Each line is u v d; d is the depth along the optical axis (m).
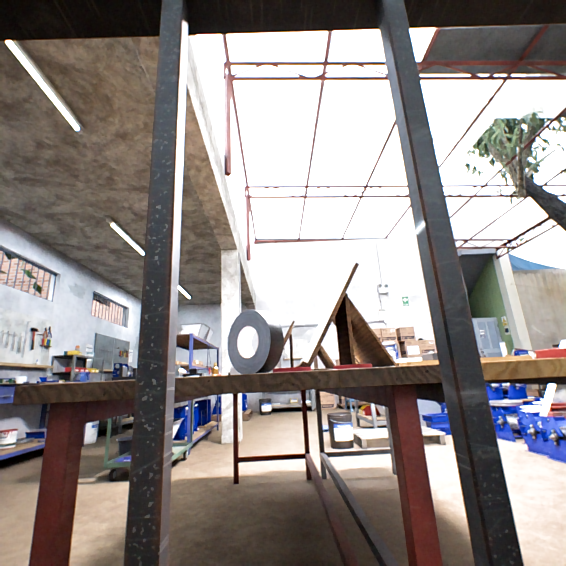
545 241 9.718
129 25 0.198
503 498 0.115
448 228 0.143
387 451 2.625
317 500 2.120
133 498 0.114
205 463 3.267
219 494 2.332
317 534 1.658
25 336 4.521
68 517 0.518
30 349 4.610
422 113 0.160
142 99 2.612
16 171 3.380
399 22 0.176
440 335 0.135
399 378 0.529
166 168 0.150
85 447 4.542
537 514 1.754
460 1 0.194
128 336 7.769
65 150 3.121
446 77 4.328
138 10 0.190
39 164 3.294
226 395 4.415
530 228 9.397
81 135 2.948
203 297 8.654
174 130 0.156
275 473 2.786
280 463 3.113
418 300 9.441
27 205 4.001
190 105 2.390
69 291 5.600
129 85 2.486
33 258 4.790
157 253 0.139
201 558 1.486
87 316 6.104
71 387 0.522
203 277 7.036
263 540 1.624
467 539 1.532
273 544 1.579
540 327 10.463
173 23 0.175
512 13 0.202
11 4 0.184
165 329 0.130
